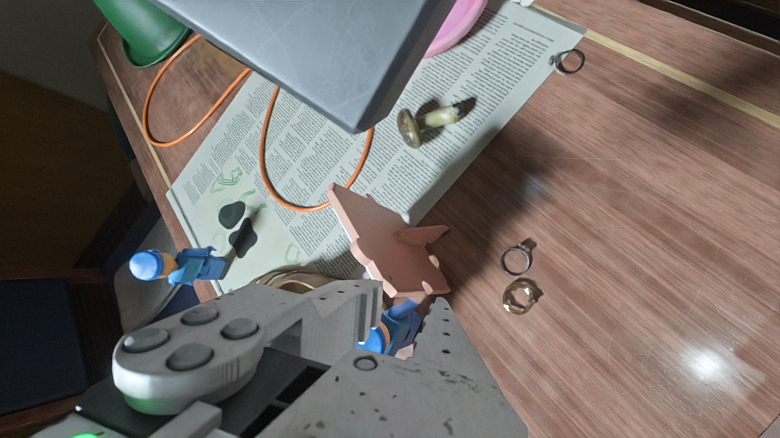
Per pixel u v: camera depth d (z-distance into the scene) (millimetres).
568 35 264
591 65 252
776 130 198
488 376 69
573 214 237
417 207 292
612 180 231
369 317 117
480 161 275
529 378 229
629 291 214
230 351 53
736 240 196
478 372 70
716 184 205
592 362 215
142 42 541
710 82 217
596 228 229
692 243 205
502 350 240
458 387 54
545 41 271
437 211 283
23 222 1620
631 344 208
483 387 55
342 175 336
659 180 219
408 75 58
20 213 1587
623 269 218
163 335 55
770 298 185
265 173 387
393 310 225
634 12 246
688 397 192
